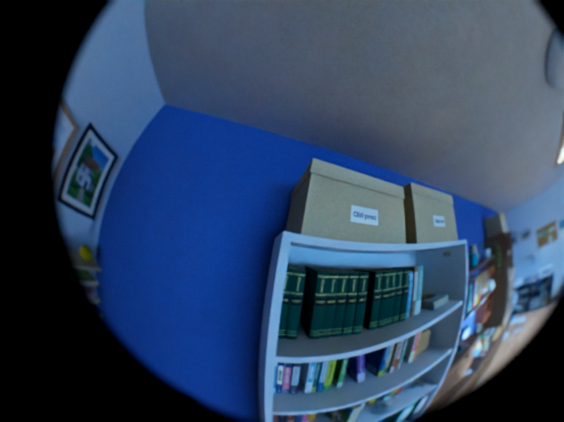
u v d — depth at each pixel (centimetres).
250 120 72.3
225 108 65.7
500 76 27.6
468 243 94.5
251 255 48.0
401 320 30.8
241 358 20.3
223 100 61.3
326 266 54.1
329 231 33.6
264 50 42.0
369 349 18.0
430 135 65.8
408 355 21.9
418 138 69.1
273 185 65.4
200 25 28.6
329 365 18.2
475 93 39.7
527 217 121.4
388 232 39.3
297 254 53.2
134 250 23.8
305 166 75.9
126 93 26.0
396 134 69.7
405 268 44.5
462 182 98.8
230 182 58.6
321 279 33.5
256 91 57.4
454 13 19.3
